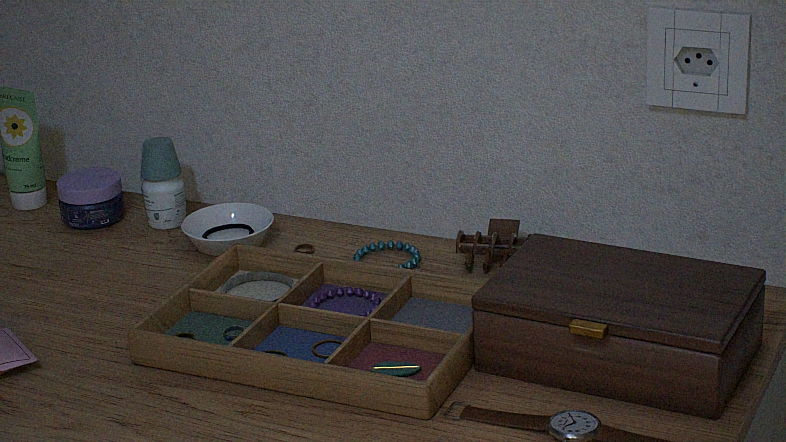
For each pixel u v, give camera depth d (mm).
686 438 1065
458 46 1325
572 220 1344
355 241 1411
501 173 1357
